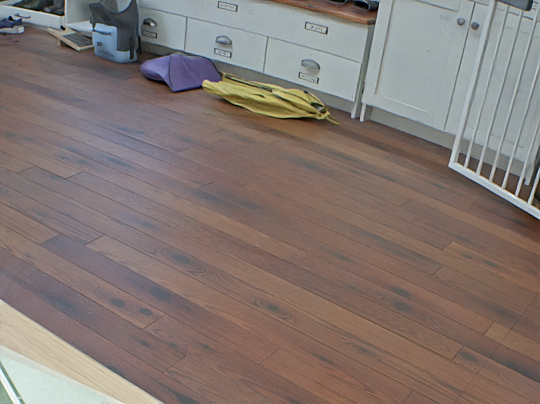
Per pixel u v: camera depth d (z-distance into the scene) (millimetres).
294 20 2807
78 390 331
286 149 2554
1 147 2286
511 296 1984
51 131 2436
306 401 1510
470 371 1681
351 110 2985
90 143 2383
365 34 2679
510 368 1717
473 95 2360
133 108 2705
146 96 2836
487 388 1642
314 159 2516
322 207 2219
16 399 317
